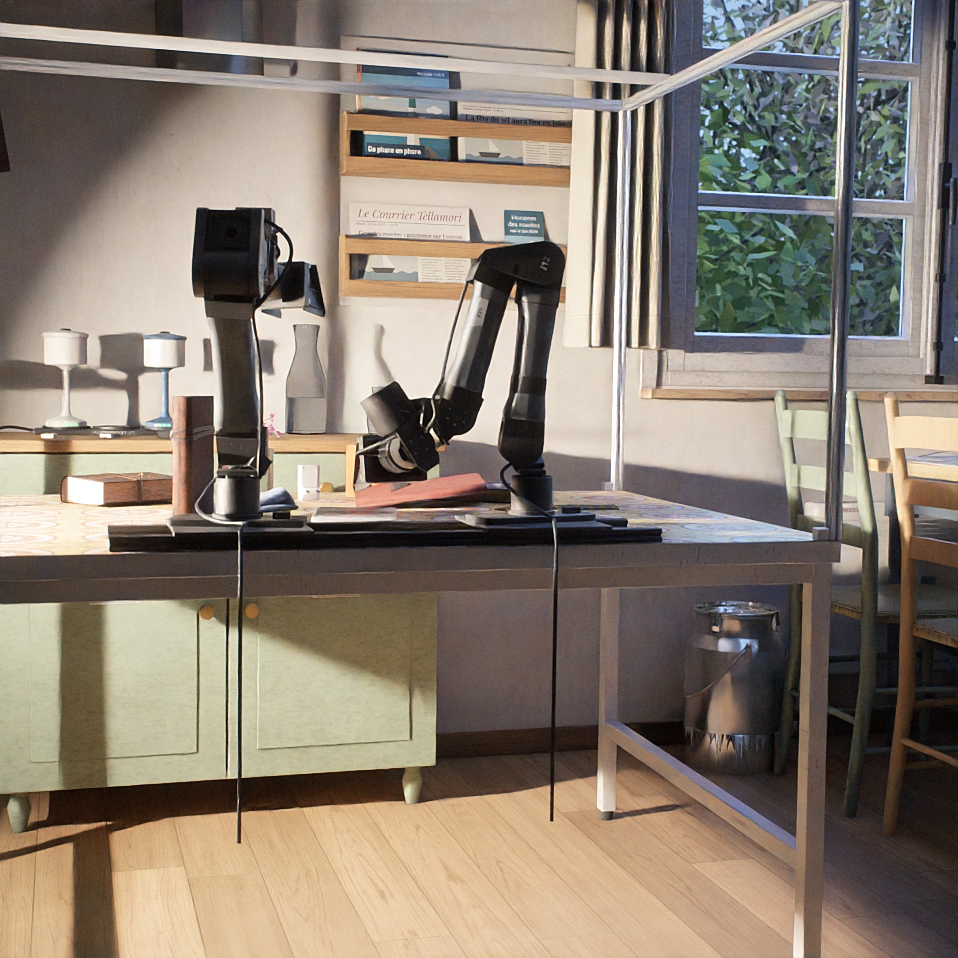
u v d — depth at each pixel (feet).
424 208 11.297
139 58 10.699
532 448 6.930
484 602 11.732
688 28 11.829
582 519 7.044
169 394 10.925
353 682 10.102
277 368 11.136
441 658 11.664
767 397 12.050
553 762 6.647
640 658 12.148
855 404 10.090
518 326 6.976
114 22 10.634
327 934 8.018
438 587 6.672
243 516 6.563
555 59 11.530
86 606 9.565
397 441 6.908
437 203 11.346
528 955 7.768
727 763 11.374
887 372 12.559
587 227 11.224
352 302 11.215
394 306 11.310
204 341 10.969
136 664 9.681
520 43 11.489
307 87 9.303
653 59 11.295
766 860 9.357
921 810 10.510
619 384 10.021
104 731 9.655
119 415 10.835
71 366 10.264
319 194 11.132
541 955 7.770
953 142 12.576
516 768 11.437
